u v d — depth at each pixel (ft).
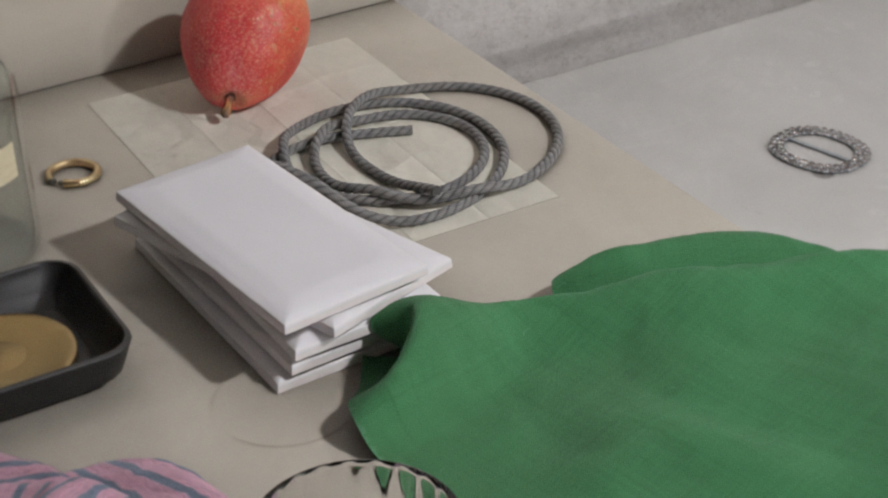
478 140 3.042
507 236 2.784
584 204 2.867
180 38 3.182
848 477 2.174
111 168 3.023
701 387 2.372
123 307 2.633
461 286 2.658
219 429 2.360
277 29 3.114
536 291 2.640
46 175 2.978
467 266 2.708
